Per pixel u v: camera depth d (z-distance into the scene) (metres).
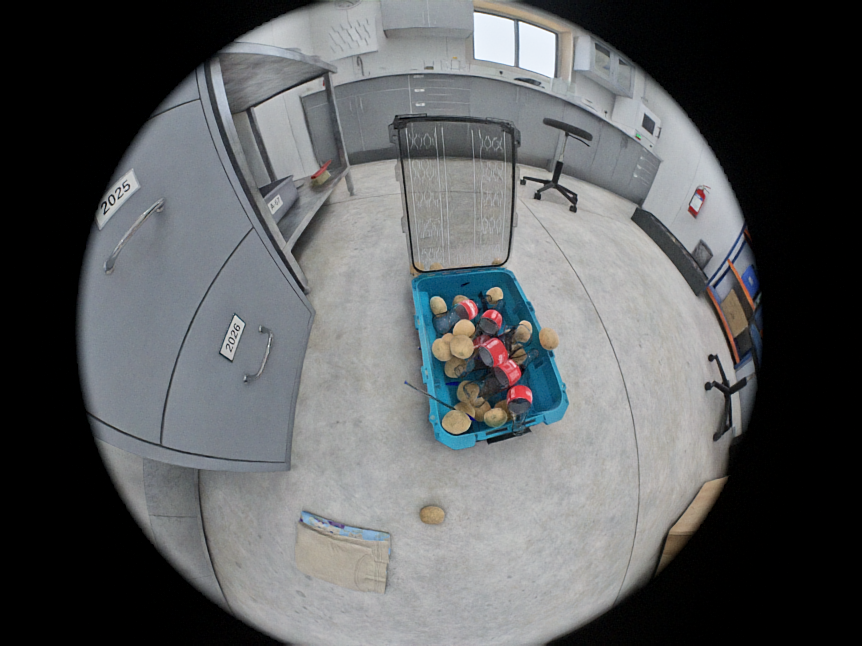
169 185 0.085
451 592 0.194
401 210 0.917
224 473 0.327
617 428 0.358
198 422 0.167
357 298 0.625
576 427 0.386
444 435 0.331
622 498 0.243
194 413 0.164
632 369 0.438
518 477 0.347
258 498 0.309
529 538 0.258
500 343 0.364
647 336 0.491
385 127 1.217
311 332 0.568
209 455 0.167
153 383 0.101
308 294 0.651
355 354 0.526
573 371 0.464
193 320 0.186
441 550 0.269
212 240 0.206
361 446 0.405
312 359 0.522
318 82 0.903
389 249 0.746
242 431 0.257
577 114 0.819
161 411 0.105
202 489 0.272
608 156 1.073
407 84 0.863
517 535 0.269
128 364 0.064
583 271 0.667
